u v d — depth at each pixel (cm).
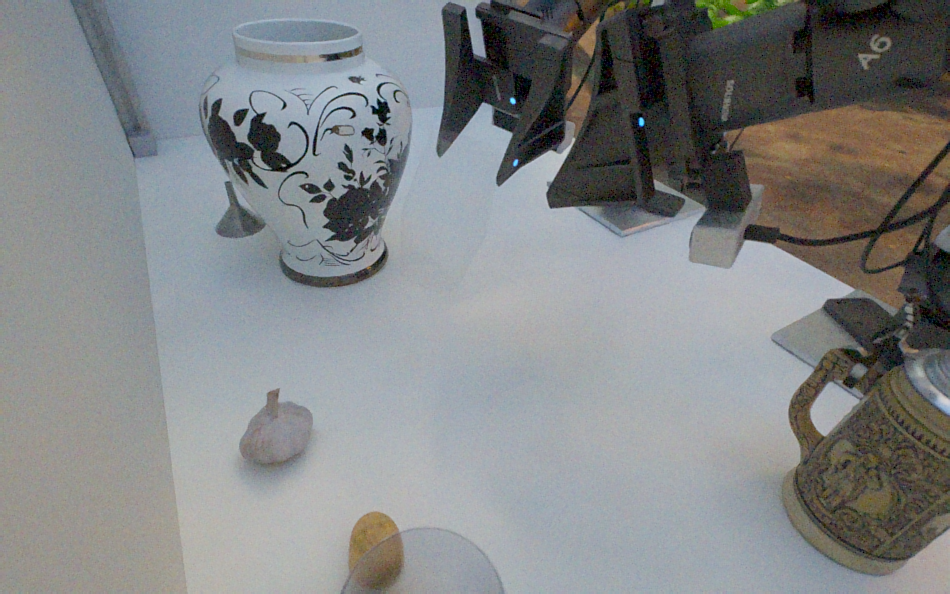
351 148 47.7
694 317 61.3
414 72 113.1
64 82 50.3
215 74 48.5
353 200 52.3
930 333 50.6
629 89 25.4
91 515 23.4
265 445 39.3
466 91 44.5
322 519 38.5
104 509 25.1
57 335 26.6
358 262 62.2
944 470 30.4
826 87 23.6
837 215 264.1
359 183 51.0
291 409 41.7
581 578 36.2
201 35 88.8
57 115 42.8
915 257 48.0
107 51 81.2
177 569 33.6
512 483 41.9
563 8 41.1
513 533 38.5
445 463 43.1
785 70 23.9
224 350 52.2
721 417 48.9
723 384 52.5
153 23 84.4
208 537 37.0
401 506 39.7
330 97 45.9
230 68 48.1
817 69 23.2
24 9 43.8
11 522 17.1
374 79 49.8
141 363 42.9
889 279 216.9
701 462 44.7
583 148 30.5
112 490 26.9
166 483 38.0
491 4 39.2
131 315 45.2
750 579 36.9
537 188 87.7
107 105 76.2
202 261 64.5
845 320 59.4
